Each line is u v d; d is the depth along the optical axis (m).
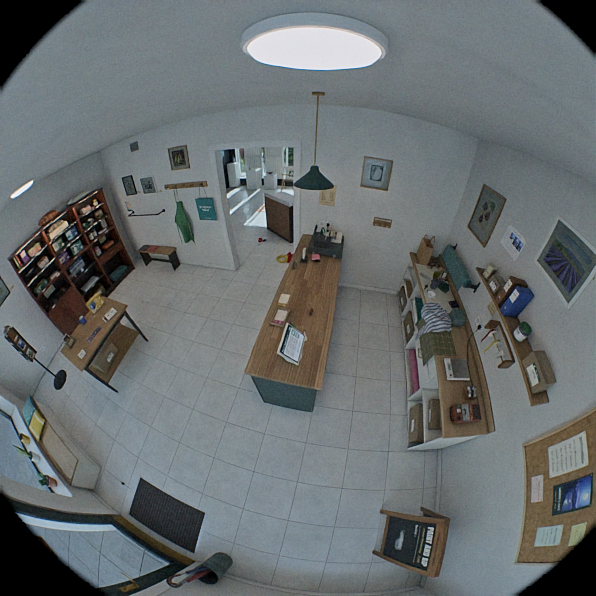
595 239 0.467
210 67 0.403
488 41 0.097
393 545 0.857
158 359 2.436
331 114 1.909
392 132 1.918
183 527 0.994
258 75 0.601
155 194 2.943
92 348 1.614
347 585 0.637
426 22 0.123
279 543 1.052
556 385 0.660
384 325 3.066
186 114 1.587
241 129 2.149
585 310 0.551
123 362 2.298
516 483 0.588
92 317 1.920
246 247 4.442
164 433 1.751
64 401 1.553
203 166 2.548
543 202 0.900
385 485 1.519
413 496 1.382
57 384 1.663
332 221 2.874
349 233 2.951
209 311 3.126
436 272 2.415
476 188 1.858
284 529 1.179
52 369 1.816
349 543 1.056
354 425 2.035
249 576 0.690
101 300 2.056
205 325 2.929
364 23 0.173
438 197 2.306
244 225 5.196
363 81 0.658
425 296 2.249
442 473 1.452
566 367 0.622
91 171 2.309
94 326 1.829
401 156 2.088
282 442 1.880
